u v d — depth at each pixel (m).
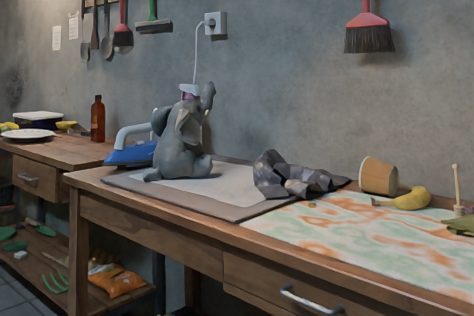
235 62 1.642
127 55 2.154
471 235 0.833
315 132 1.377
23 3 3.142
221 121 1.669
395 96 1.209
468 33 1.094
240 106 1.607
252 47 1.589
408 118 1.180
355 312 0.718
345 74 1.321
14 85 3.138
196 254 0.991
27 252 2.129
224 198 1.080
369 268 0.713
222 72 1.686
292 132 1.438
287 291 0.796
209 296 1.639
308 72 1.414
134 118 2.070
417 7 1.187
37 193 1.767
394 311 0.675
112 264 1.889
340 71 1.334
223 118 1.663
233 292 0.906
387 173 1.086
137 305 1.715
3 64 3.323
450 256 0.751
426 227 0.882
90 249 2.145
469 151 1.071
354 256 0.757
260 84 1.549
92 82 2.370
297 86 1.439
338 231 0.867
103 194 1.228
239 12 1.649
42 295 2.156
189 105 1.330
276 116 1.489
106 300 1.677
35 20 2.969
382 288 0.663
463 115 1.087
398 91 1.205
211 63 1.733
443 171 1.108
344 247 0.793
